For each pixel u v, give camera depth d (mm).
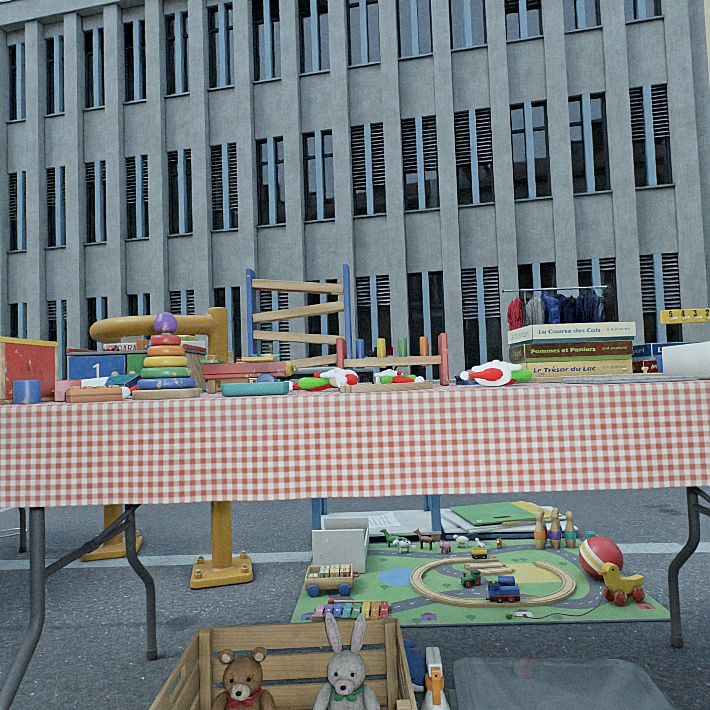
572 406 779
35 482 792
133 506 1166
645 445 772
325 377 1025
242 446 788
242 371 1210
